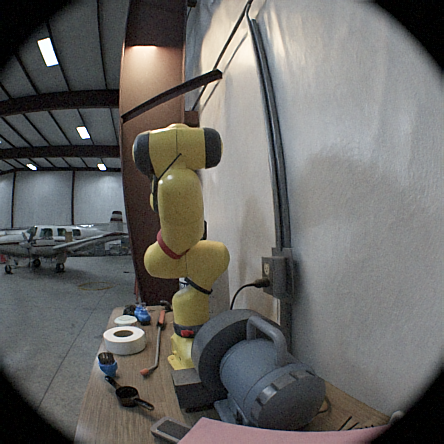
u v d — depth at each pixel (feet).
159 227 5.589
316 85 1.776
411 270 1.073
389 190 1.242
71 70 18.142
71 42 13.815
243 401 0.968
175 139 1.689
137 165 1.745
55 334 8.118
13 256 22.889
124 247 55.726
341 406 1.166
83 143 39.379
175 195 1.660
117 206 57.674
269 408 0.840
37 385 4.044
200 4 6.143
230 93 3.758
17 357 5.105
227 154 4.066
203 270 2.217
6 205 46.755
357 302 1.505
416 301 1.006
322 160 1.860
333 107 1.637
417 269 1.030
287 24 1.936
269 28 2.295
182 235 1.889
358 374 1.359
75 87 21.531
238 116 3.496
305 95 1.951
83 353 6.960
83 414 1.094
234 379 1.143
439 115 0.772
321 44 1.561
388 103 1.119
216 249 2.280
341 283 1.689
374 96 1.215
